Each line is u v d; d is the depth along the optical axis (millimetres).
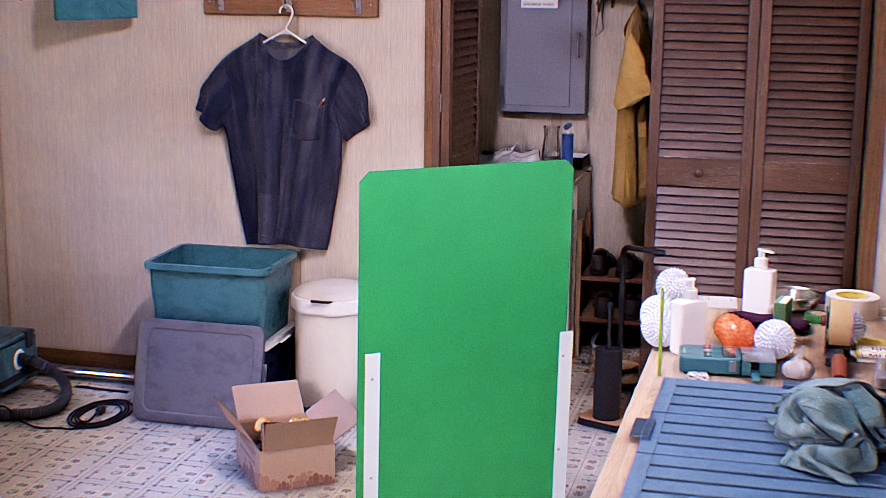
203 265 5271
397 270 3589
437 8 4700
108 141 5405
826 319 3041
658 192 4957
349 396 5034
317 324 4976
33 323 5646
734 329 3134
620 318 4988
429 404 3717
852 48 4708
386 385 3651
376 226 3537
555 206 3740
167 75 5291
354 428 4936
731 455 2516
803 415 2502
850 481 2383
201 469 4540
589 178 5946
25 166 5516
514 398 3823
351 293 4984
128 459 4620
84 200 5481
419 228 3588
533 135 6009
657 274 5023
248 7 5141
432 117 4777
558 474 3937
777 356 3105
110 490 4359
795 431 2465
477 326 3724
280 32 5095
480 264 3685
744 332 3130
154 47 5282
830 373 3030
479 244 3671
